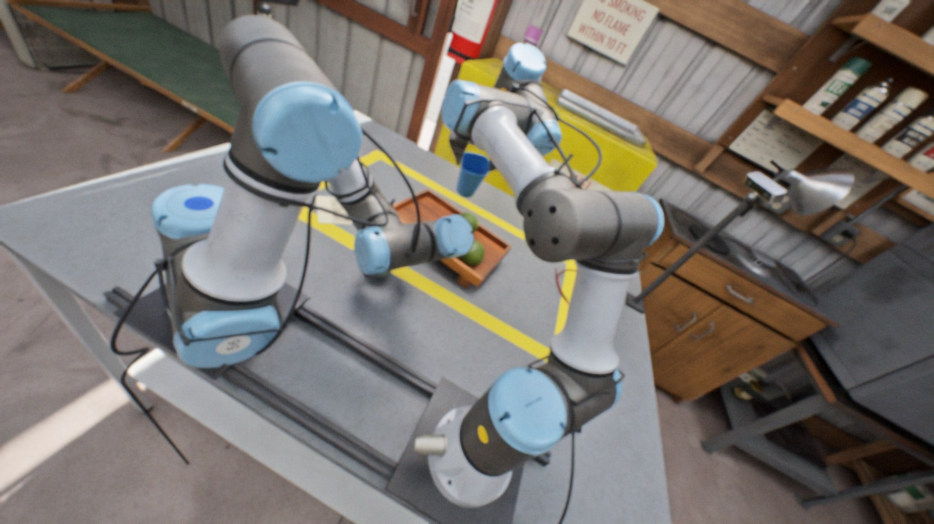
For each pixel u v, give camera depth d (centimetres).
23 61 189.0
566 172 131.3
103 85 203.8
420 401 53.1
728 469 166.1
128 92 207.9
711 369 162.7
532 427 32.5
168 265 33.1
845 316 140.3
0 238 47.0
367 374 53.1
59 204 54.2
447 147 144.1
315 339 54.1
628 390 71.6
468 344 64.8
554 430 33.2
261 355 49.2
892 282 130.2
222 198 26.9
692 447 168.0
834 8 113.9
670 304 151.4
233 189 25.8
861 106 109.3
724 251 136.3
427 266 76.7
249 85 22.7
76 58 208.4
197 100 158.6
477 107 38.9
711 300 143.1
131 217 57.5
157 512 85.6
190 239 34.8
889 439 128.2
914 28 104.2
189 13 220.4
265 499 95.5
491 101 38.7
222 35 27.6
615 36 137.7
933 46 93.8
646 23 131.9
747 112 131.9
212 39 227.0
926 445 124.6
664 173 164.8
